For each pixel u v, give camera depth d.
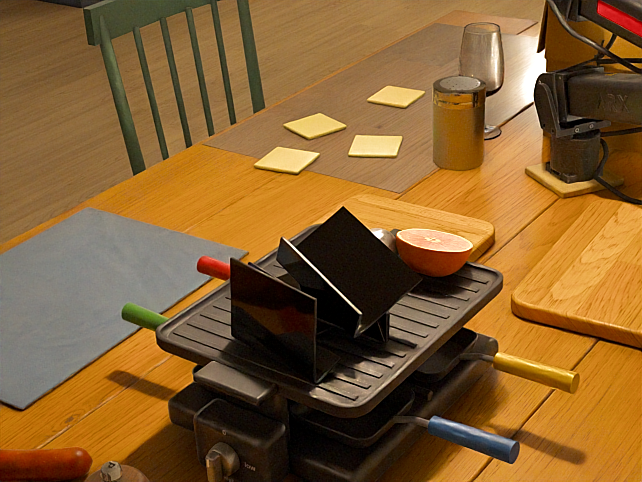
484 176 1.525
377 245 1.004
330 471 0.951
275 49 4.447
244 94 4.021
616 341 1.156
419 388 1.028
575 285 1.224
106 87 4.155
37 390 1.125
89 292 1.292
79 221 1.454
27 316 1.252
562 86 1.420
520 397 1.083
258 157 1.617
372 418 1.000
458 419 1.058
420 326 1.014
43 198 3.335
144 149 3.624
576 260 1.272
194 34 2.168
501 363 1.025
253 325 0.976
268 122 1.732
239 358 0.983
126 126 2.067
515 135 1.643
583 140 1.446
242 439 0.946
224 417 0.966
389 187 1.508
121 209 1.490
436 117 1.530
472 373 1.076
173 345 0.998
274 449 0.947
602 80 1.356
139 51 2.078
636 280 1.227
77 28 4.824
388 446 0.974
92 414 1.093
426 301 1.051
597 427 1.037
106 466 0.733
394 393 1.024
